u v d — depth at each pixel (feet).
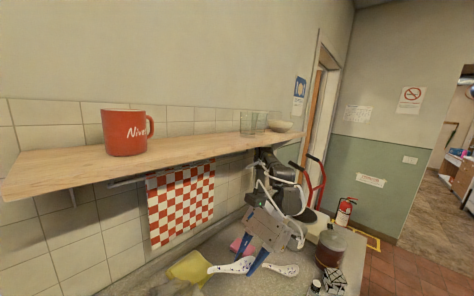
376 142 6.422
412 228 7.525
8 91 0.915
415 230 7.395
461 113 15.339
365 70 6.329
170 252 2.018
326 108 6.923
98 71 1.201
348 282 1.965
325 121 7.023
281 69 3.125
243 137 2.062
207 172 1.890
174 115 1.722
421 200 10.348
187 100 1.816
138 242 1.722
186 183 1.690
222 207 2.679
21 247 1.074
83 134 1.204
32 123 1.001
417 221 8.091
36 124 1.015
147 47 1.407
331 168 7.687
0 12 0.834
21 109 0.955
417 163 5.703
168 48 1.539
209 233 2.478
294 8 2.999
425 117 5.418
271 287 1.856
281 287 1.863
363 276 5.058
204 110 1.995
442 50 4.950
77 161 0.911
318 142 7.338
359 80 6.505
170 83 1.632
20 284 1.104
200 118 1.978
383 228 6.619
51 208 1.153
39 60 0.976
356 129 6.815
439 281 5.002
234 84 2.295
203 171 1.839
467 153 12.899
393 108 5.940
